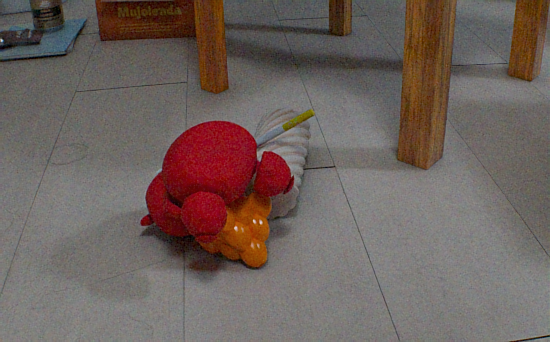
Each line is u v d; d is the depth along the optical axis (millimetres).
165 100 1017
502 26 1311
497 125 918
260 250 647
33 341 569
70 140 909
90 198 776
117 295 624
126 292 628
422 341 562
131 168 836
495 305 598
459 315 589
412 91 778
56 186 802
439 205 746
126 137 911
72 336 575
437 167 820
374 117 946
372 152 857
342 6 1229
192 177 590
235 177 605
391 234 700
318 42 1230
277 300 615
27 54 1202
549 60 1142
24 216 745
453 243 683
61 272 655
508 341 557
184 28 1267
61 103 1022
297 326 584
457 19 1349
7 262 670
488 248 673
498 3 1459
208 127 613
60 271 656
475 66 1115
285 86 1050
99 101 1023
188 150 596
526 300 602
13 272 655
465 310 594
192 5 1243
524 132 898
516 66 1060
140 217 739
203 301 615
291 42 1233
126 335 577
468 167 818
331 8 1247
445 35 739
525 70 1053
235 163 609
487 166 819
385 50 1187
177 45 1238
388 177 802
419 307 600
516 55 1052
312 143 882
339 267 655
